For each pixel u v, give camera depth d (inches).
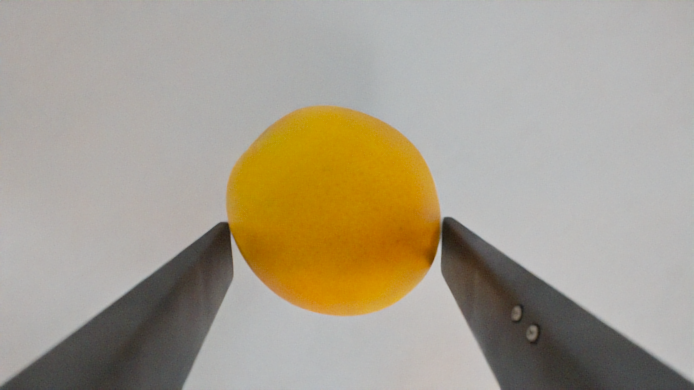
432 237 5.76
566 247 9.90
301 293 5.57
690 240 9.62
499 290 4.18
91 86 10.77
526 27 9.63
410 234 5.41
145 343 3.48
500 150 9.89
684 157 9.50
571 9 9.51
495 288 4.27
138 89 10.65
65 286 11.25
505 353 4.02
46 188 11.10
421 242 5.58
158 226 10.87
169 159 10.71
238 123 10.46
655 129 9.52
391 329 10.46
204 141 10.58
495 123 9.85
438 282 10.26
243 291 10.77
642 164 9.60
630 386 2.65
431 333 10.37
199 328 4.80
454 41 9.81
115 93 10.72
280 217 5.20
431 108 9.97
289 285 5.55
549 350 3.22
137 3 10.49
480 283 4.68
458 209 10.08
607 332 3.24
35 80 10.91
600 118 9.62
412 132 10.06
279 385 10.86
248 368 10.91
